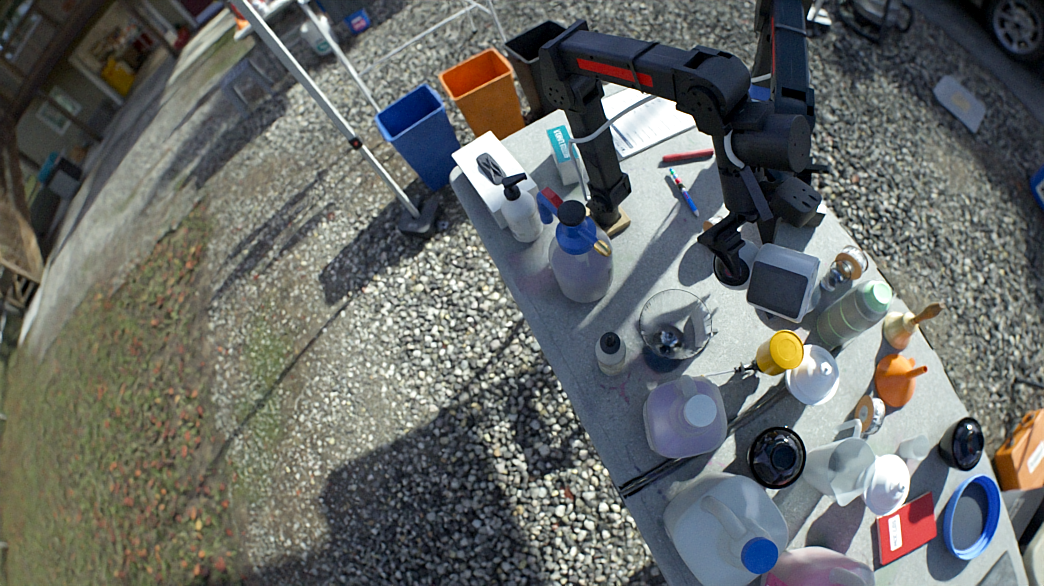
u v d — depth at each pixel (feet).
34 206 35.449
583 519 4.205
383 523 4.852
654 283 2.593
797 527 1.726
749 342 2.248
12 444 11.217
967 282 3.404
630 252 2.730
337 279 6.729
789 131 1.021
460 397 5.252
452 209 6.522
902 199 4.200
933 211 3.921
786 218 1.200
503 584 4.163
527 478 4.602
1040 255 2.759
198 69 16.521
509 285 2.924
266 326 6.868
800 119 1.032
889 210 4.229
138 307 9.075
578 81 1.745
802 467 1.686
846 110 5.035
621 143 3.094
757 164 1.220
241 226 8.394
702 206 2.690
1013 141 3.419
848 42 5.497
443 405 5.266
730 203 1.424
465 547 4.493
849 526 1.595
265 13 8.282
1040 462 1.734
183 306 8.319
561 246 2.219
